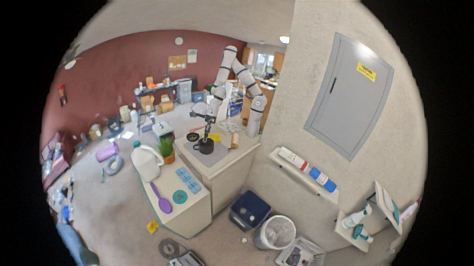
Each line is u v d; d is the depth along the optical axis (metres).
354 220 0.400
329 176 0.607
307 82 0.498
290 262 0.838
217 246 1.012
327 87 0.454
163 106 2.775
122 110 2.116
